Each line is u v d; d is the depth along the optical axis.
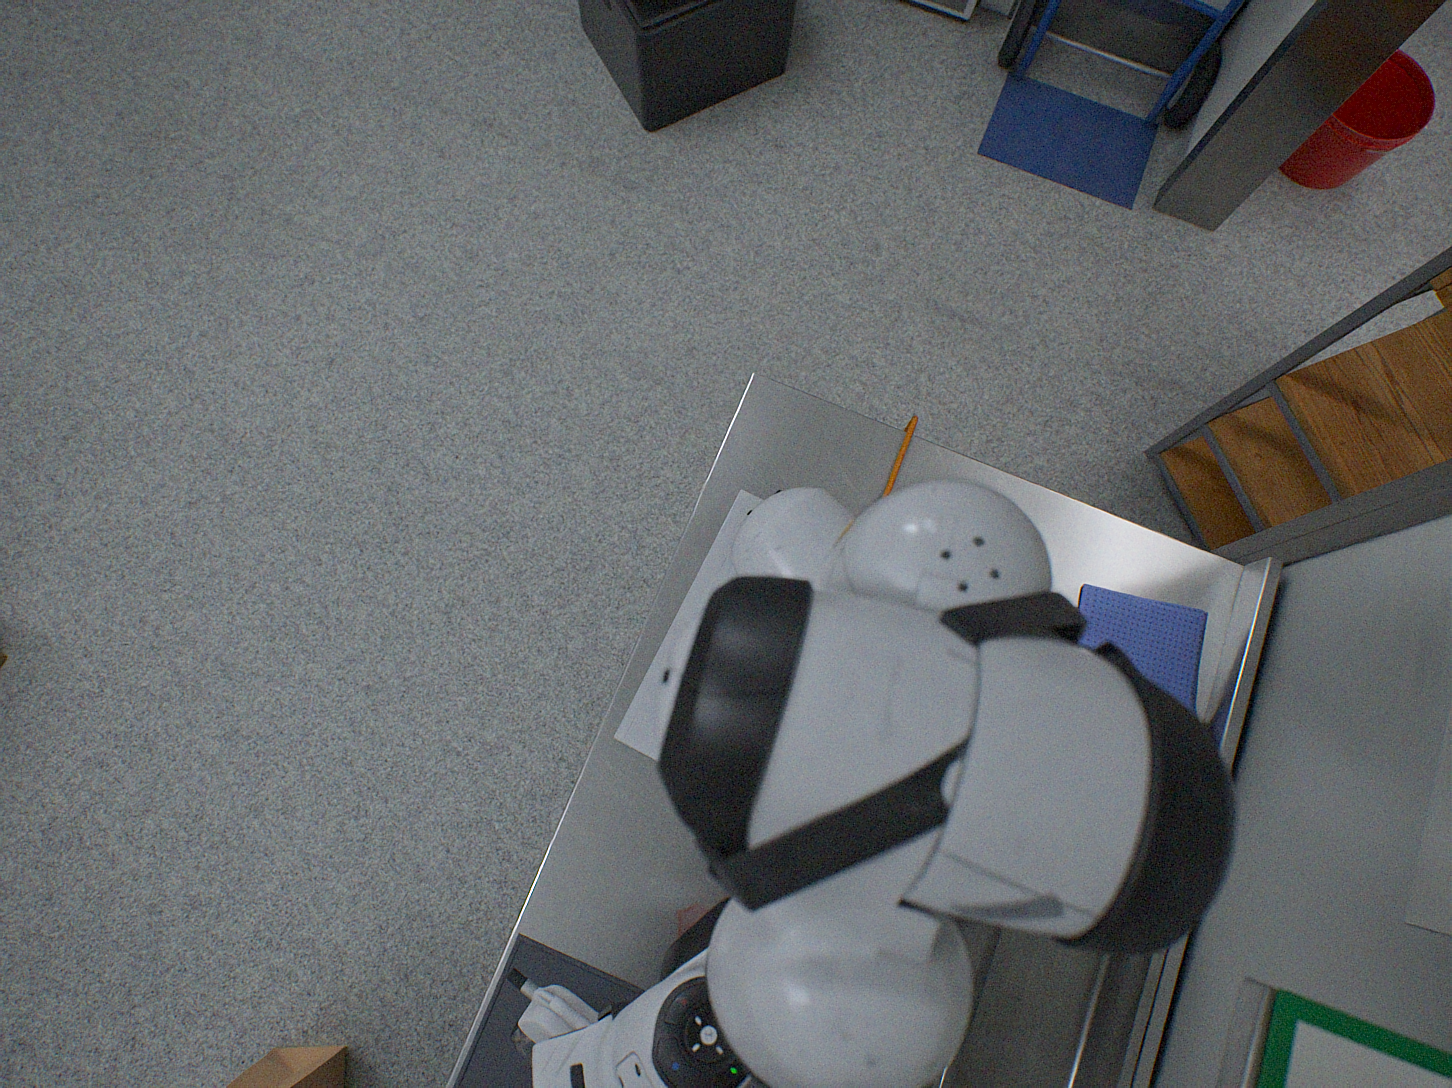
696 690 0.309
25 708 1.834
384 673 1.863
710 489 1.052
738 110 2.210
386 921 1.747
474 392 2.018
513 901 1.760
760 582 0.336
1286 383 1.538
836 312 2.079
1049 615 0.358
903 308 2.085
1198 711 0.998
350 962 1.728
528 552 1.930
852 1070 0.316
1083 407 2.032
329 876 1.765
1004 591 0.371
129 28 2.246
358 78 2.218
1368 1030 0.397
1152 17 2.128
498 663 1.872
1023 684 0.305
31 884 1.752
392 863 1.773
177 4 2.266
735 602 0.324
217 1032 1.694
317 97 2.203
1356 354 1.553
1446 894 0.648
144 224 2.110
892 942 0.325
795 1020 0.322
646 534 1.944
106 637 1.872
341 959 1.729
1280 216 2.162
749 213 2.139
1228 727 0.945
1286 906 0.805
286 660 1.867
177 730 1.829
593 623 1.896
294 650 1.872
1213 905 0.907
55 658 1.860
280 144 2.169
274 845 1.777
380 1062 1.686
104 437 1.980
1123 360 2.062
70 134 2.168
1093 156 2.186
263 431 1.988
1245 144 1.885
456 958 1.733
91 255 2.089
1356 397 1.533
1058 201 2.162
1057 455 2.002
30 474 1.956
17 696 1.840
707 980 0.451
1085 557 1.039
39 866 1.760
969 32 2.279
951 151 2.191
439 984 1.721
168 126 2.177
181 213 2.119
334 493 1.956
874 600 0.342
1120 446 2.010
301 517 1.942
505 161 2.165
